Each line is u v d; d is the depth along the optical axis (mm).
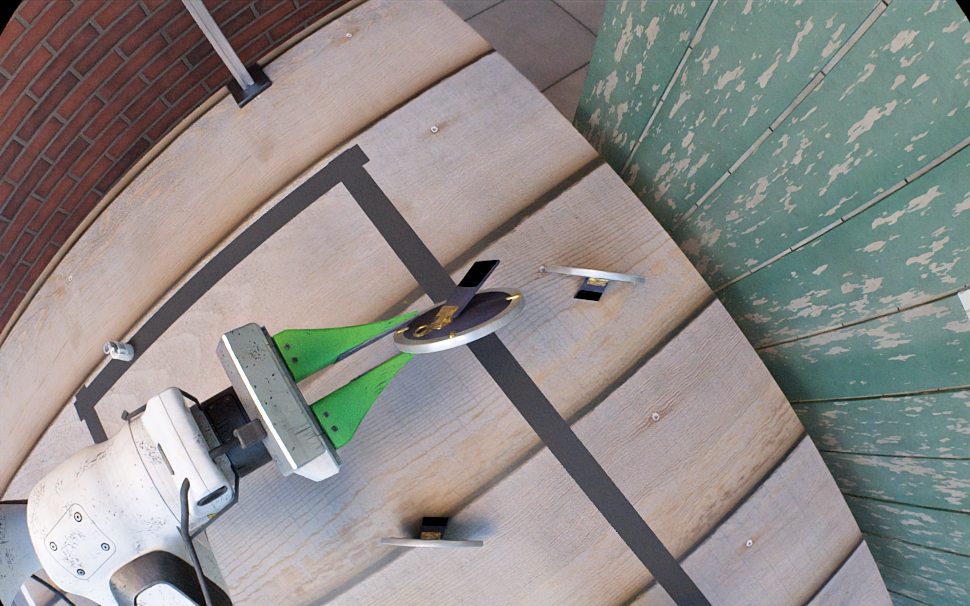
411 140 648
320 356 364
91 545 218
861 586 542
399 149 645
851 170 382
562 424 589
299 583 553
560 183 638
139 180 643
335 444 347
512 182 638
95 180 1094
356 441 585
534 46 1530
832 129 372
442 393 595
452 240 625
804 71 356
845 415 633
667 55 510
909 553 600
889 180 341
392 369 388
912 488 534
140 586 234
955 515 438
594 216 631
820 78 349
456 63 669
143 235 627
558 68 1515
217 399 312
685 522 569
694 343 606
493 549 564
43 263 1109
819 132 390
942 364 384
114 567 231
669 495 575
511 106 657
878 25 244
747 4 355
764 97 428
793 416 590
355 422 359
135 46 868
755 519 567
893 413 513
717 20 403
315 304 611
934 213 308
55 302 610
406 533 567
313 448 280
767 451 582
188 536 255
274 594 549
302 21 1246
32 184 879
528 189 636
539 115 655
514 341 605
